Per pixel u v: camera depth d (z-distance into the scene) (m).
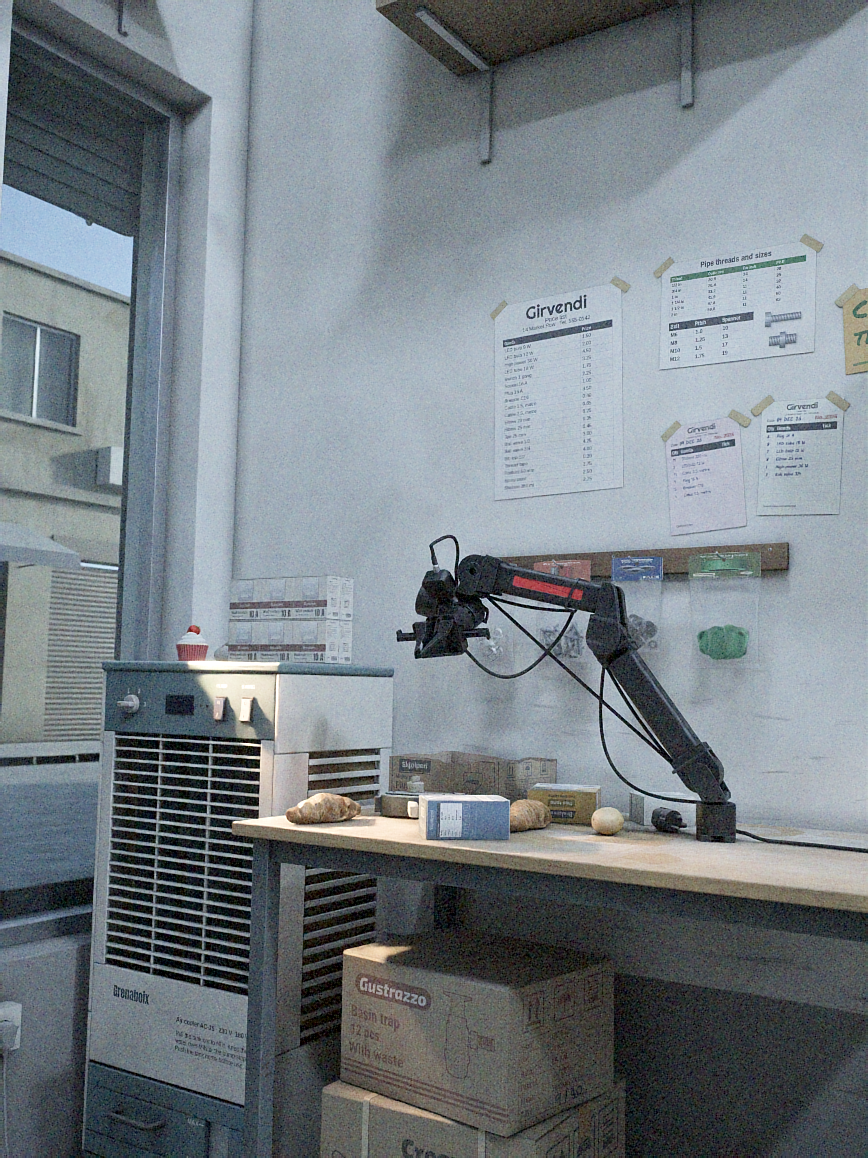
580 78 2.418
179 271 2.870
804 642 2.059
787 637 2.077
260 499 2.829
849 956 1.972
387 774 2.429
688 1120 2.104
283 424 2.807
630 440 2.284
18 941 2.441
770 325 2.142
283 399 2.814
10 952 2.367
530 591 1.937
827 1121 1.969
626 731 2.236
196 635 2.457
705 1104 2.089
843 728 2.009
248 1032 1.898
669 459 2.232
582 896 1.593
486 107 2.531
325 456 2.723
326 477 2.716
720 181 2.223
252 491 2.846
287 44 2.908
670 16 2.313
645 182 2.313
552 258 2.420
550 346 2.403
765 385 2.139
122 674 2.407
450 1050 1.812
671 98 2.296
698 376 2.215
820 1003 1.992
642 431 2.271
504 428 2.449
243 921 2.164
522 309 2.449
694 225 2.246
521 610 2.390
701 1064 2.099
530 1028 1.786
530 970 1.862
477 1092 1.771
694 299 2.231
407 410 2.599
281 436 2.807
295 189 2.851
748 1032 2.057
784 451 2.107
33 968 2.347
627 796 2.224
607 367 2.324
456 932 2.144
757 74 2.199
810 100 2.136
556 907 2.289
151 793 2.411
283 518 2.781
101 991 2.362
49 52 2.588
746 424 2.151
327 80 2.821
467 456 2.498
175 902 2.538
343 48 2.800
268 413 2.838
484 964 1.896
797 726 2.054
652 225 2.296
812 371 2.092
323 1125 1.921
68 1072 2.410
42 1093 2.356
